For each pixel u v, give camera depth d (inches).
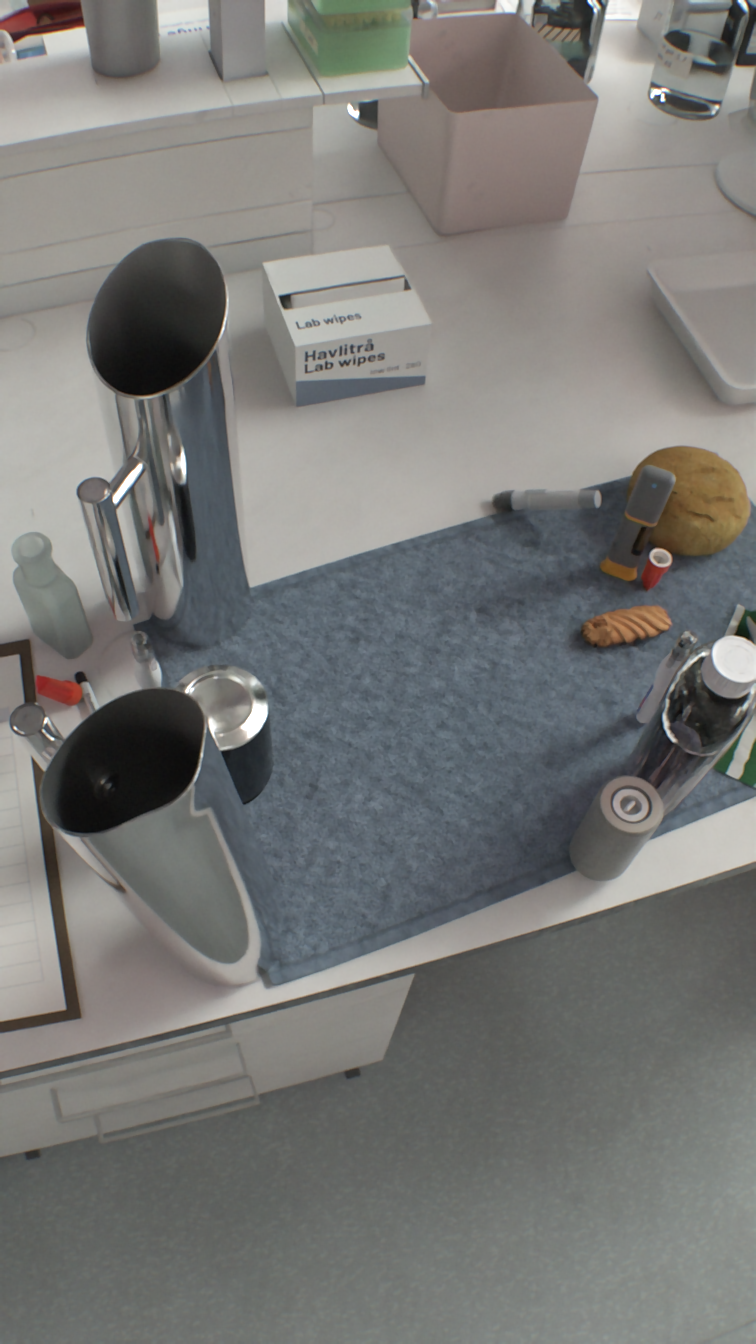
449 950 30.03
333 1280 56.02
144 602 35.16
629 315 43.12
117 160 36.84
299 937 29.86
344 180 46.81
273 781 32.11
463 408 39.97
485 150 41.27
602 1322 55.21
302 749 32.67
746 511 35.79
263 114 36.86
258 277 43.17
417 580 35.85
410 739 33.00
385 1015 46.70
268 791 31.94
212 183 39.03
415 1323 54.99
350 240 44.61
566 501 35.82
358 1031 48.40
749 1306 55.64
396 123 44.99
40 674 33.70
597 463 38.97
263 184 39.76
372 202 46.04
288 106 35.63
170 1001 28.96
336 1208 58.02
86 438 38.51
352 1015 44.49
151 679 30.09
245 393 39.87
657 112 51.53
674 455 36.11
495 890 30.78
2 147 33.62
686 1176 59.44
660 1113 61.27
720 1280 56.42
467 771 32.56
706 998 64.82
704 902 67.90
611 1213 58.32
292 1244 56.91
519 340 41.97
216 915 23.08
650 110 51.58
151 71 36.08
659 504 32.64
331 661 34.20
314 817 31.63
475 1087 61.75
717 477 35.58
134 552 30.96
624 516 33.85
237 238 41.70
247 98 35.23
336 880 30.72
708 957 66.12
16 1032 28.27
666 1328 55.05
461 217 44.25
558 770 32.71
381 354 38.39
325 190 46.36
